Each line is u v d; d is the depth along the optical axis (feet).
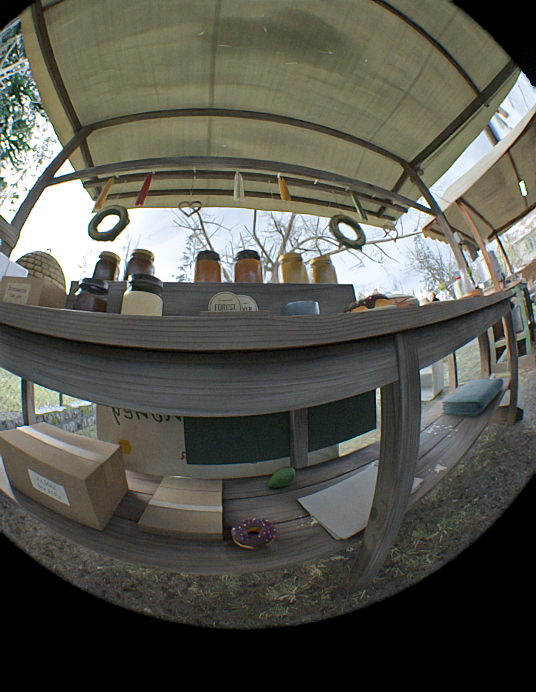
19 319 0.469
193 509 0.864
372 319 0.676
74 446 0.899
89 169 2.385
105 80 1.932
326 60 1.933
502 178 2.412
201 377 0.649
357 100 2.692
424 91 1.705
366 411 2.184
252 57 2.056
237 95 2.969
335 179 2.890
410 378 0.699
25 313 0.486
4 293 0.651
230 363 0.683
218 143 3.984
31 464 0.401
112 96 2.387
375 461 1.321
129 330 0.554
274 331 0.616
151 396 0.592
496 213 4.393
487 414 0.767
